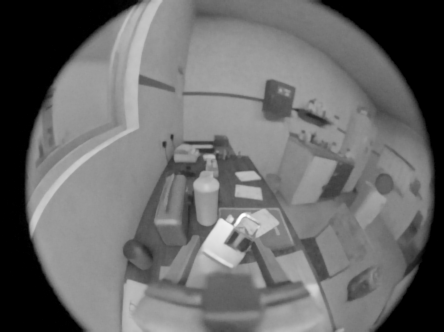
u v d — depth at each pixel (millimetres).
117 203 306
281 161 1937
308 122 1564
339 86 1128
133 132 380
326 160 1327
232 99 1296
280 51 886
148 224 448
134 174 427
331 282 773
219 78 1112
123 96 304
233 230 192
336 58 702
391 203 1242
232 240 189
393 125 858
